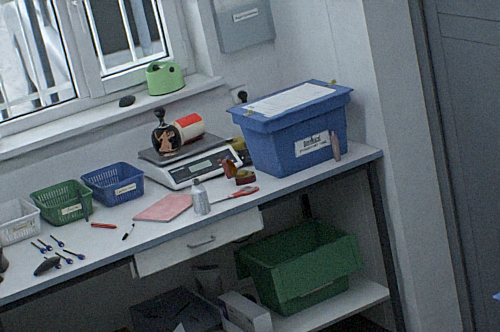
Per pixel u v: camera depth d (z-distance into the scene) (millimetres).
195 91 5011
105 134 4914
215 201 4500
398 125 4657
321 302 4960
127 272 4361
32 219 4540
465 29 4340
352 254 4919
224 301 4941
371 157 4669
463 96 4487
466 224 4748
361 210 5000
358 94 4718
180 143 4801
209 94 5100
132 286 5099
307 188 4595
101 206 4725
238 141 5024
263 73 5202
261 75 5199
